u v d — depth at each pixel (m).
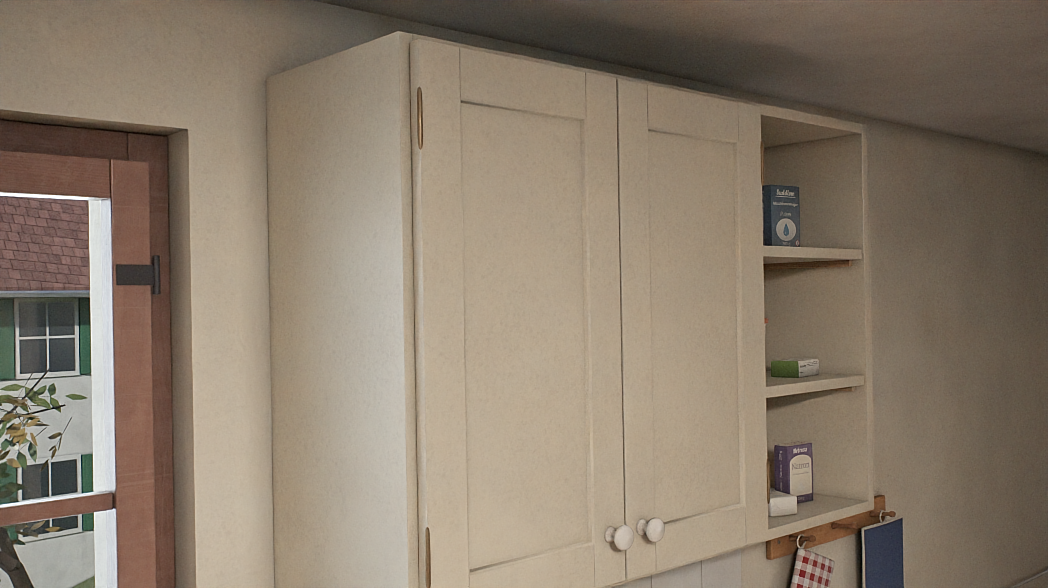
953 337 2.769
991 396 2.923
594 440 1.343
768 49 1.782
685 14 1.553
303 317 1.327
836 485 1.898
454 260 1.190
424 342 1.159
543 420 1.291
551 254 1.305
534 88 1.280
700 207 1.512
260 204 1.389
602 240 1.359
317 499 1.307
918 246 2.643
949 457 2.743
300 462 1.337
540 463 1.287
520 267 1.269
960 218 2.807
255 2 1.388
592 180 1.347
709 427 1.519
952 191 2.777
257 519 1.379
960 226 2.806
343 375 1.259
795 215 1.886
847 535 2.360
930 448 2.671
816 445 1.928
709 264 1.525
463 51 1.203
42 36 1.202
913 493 2.606
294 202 1.341
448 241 1.184
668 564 1.441
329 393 1.283
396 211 1.172
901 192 2.586
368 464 1.220
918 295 2.639
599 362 1.352
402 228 1.165
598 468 1.347
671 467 1.459
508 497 1.250
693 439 1.493
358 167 1.229
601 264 1.357
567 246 1.324
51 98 1.208
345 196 1.251
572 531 1.323
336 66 1.262
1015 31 1.690
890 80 2.058
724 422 1.544
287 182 1.354
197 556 1.321
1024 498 3.067
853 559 2.406
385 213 1.188
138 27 1.279
